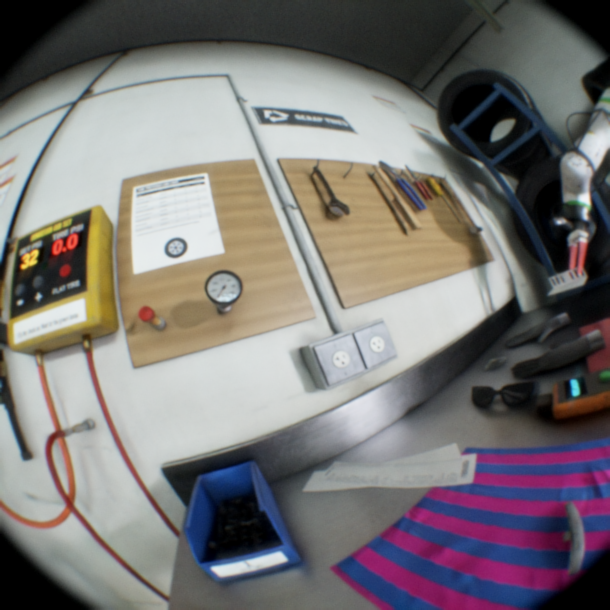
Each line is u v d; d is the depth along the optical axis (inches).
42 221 12.41
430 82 74.80
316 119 30.74
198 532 6.07
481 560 2.52
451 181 40.22
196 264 17.39
